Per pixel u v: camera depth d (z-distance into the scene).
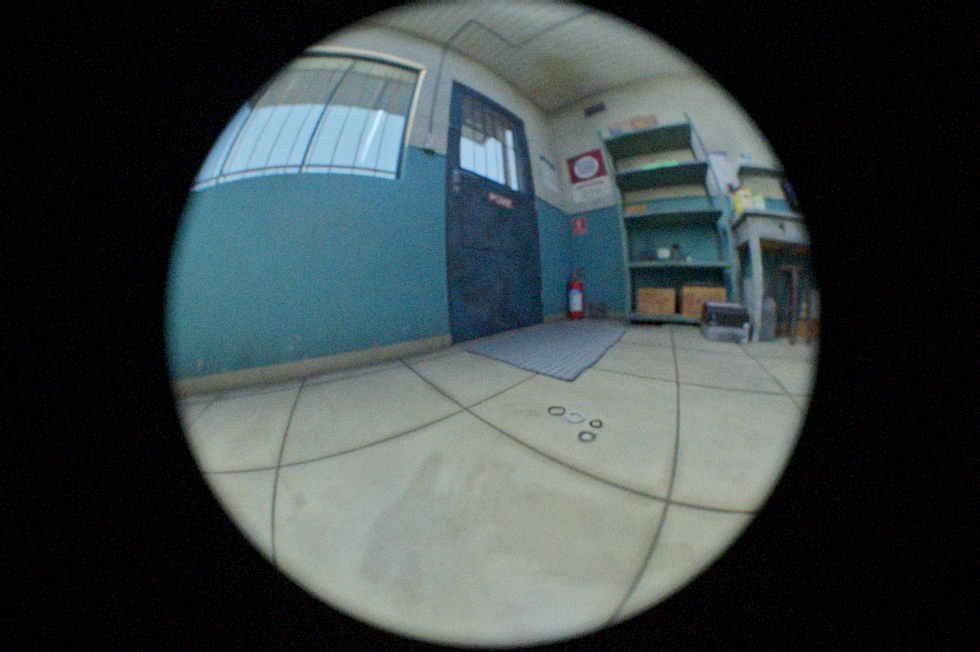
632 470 0.206
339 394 0.485
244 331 0.379
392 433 0.346
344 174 0.593
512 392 0.534
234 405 0.242
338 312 0.678
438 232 0.969
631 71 0.646
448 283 1.040
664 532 0.084
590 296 1.934
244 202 0.289
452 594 0.064
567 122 1.609
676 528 0.079
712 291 0.848
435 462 0.277
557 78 1.096
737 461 0.101
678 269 1.165
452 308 1.070
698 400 0.308
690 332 0.946
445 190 0.965
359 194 0.666
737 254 0.698
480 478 0.245
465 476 0.249
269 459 0.161
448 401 0.494
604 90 1.088
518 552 0.120
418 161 0.826
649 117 0.740
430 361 0.832
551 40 0.552
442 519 0.167
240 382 0.347
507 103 1.226
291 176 0.421
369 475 0.223
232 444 0.125
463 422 0.401
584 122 1.463
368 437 0.320
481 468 0.267
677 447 0.210
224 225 0.239
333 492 0.166
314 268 0.589
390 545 0.114
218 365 0.269
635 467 0.209
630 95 0.917
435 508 0.184
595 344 0.928
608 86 1.013
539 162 1.569
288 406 0.355
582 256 1.933
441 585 0.074
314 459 0.217
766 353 0.334
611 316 1.783
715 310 0.677
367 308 0.765
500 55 0.828
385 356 0.826
